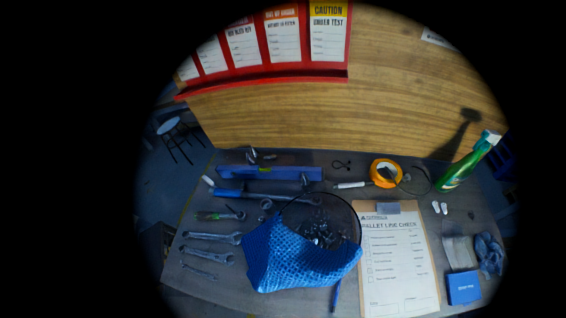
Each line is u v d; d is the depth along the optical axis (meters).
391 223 0.429
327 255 0.346
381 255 0.381
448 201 0.475
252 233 0.408
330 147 0.557
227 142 0.548
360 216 0.441
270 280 0.283
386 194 0.487
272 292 0.333
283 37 0.244
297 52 0.273
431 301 0.312
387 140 0.506
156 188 1.498
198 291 0.315
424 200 0.476
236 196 0.449
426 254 0.379
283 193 0.484
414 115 0.409
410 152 0.541
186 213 0.436
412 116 0.414
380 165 0.536
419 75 0.308
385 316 0.302
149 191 1.471
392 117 0.427
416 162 0.570
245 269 0.358
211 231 0.408
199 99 0.380
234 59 0.275
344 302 0.325
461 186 0.512
